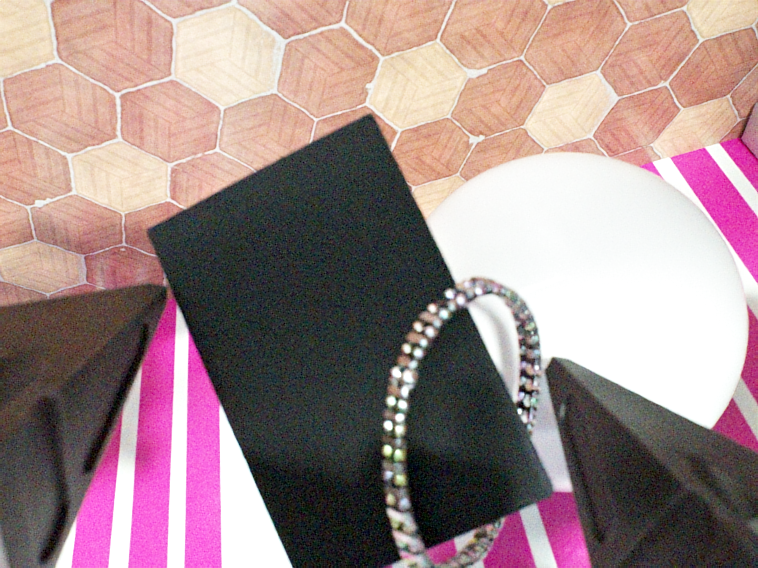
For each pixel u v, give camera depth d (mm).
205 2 210
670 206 173
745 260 281
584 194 171
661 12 248
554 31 246
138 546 270
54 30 208
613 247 161
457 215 188
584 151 309
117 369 91
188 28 217
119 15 208
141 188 275
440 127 278
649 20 250
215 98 243
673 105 293
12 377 72
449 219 191
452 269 178
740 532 71
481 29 239
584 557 228
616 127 299
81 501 86
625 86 277
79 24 208
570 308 158
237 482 276
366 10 223
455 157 295
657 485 86
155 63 226
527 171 186
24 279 312
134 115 242
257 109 251
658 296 157
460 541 241
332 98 253
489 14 234
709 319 162
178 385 314
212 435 293
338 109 259
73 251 301
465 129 281
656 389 159
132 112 241
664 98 288
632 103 287
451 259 180
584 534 102
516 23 240
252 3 213
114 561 268
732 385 175
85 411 80
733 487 85
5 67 216
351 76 246
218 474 280
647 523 87
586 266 159
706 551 75
